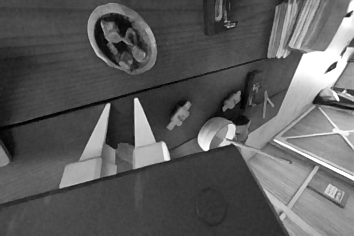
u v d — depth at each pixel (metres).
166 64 0.186
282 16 0.264
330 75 4.060
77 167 0.050
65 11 0.112
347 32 2.878
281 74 0.428
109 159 0.061
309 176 2.615
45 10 0.106
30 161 0.148
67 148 0.163
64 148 0.161
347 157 2.813
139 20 0.108
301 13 0.239
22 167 0.146
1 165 0.131
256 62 0.313
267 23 0.269
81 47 0.128
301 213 2.157
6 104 0.117
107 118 0.069
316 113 4.381
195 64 0.214
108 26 0.109
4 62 0.106
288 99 2.710
